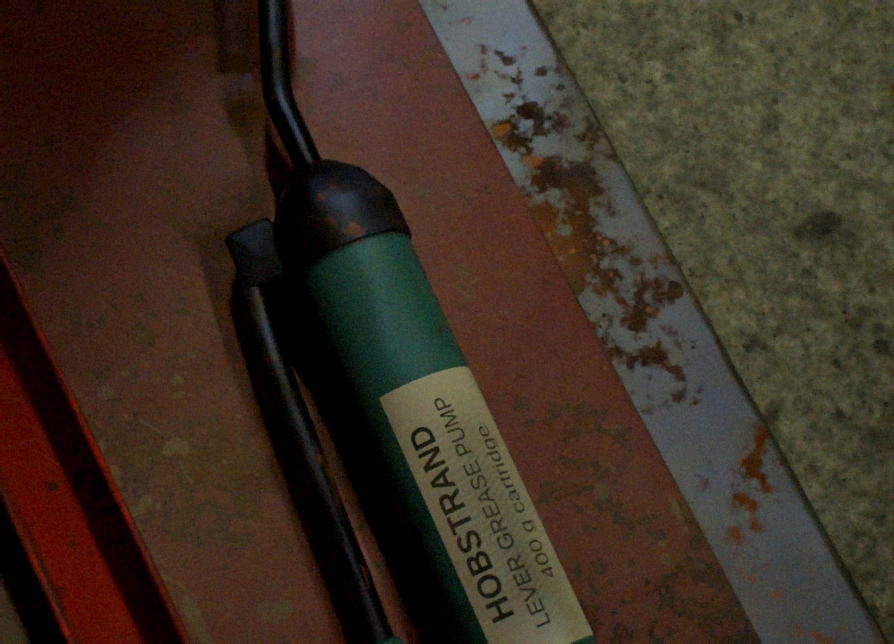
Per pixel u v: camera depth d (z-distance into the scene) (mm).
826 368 836
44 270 819
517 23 866
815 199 861
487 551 728
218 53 855
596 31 885
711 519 795
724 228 855
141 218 828
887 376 836
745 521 796
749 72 881
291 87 816
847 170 867
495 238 831
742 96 877
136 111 844
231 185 834
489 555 728
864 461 823
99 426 797
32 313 769
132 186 833
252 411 802
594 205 839
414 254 782
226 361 808
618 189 842
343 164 789
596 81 876
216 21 860
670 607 781
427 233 830
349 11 864
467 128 847
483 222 833
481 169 841
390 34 861
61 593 771
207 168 837
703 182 862
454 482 736
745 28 888
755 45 885
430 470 739
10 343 804
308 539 785
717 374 816
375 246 767
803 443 824
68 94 846
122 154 837
